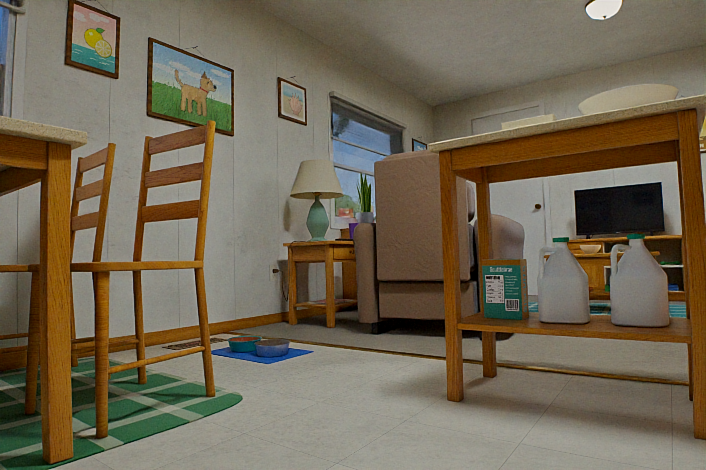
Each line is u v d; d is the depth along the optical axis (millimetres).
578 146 1159
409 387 1509
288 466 942
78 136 996
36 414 1261
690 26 3495
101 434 1082
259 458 984
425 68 4314
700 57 3832
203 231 1448
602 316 1376
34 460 953
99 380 1095
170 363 1952
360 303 2555
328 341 2371
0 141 895
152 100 2445
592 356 1819
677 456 904
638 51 3966
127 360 2022
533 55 4055
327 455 993
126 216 2316
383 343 2273
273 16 3280
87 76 2179
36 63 1990
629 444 980
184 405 1347
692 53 3869
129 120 2352
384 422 1189
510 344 2139
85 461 967
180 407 1328
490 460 940
